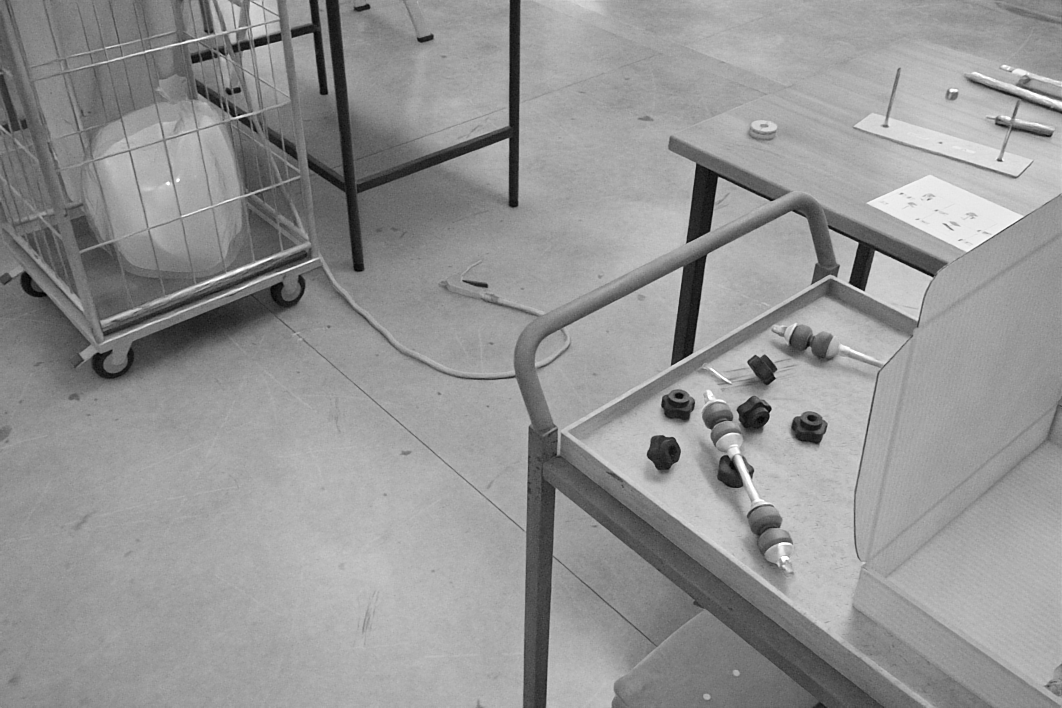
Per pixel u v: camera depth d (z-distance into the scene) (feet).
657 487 3.719
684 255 4.168
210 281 8.379
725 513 3.621
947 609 3.296
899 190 5.208
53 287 8.569
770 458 3.845
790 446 3.898
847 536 3.543
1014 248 2.953
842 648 3.102
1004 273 2.984
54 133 10.184
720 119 5.854
